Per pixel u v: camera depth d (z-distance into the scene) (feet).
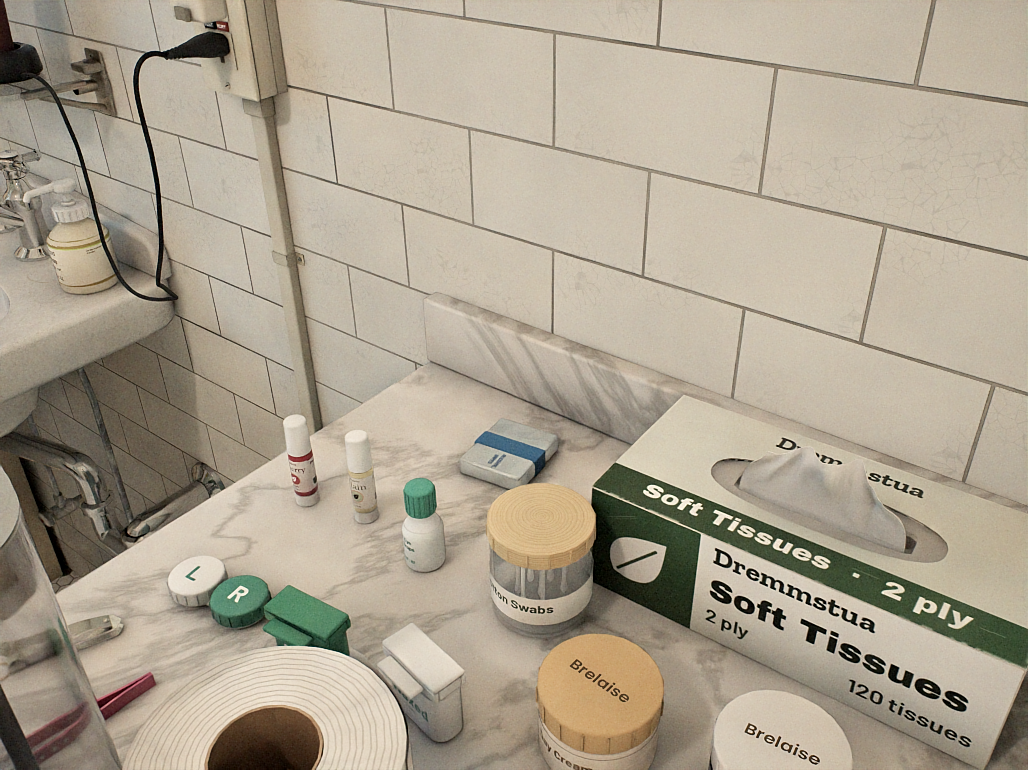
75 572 5.878
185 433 3.943
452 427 2.317
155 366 3.837
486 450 2.157
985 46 1.462
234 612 1.738
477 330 2.402
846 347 1.842
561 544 1.632
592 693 1.445
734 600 1.645
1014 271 1.583
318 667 1.267
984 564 1.545
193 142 2.946
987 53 1.465
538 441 2.185
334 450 2.241
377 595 1.834
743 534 1.613
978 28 1.457
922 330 1.730
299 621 1.579
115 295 3.241
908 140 1.596
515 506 1.721
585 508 1.714
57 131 3.471
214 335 3.412
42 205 3.663
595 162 2.021
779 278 1.867
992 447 1.746
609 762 1.419
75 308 3.161
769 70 1.693
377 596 1.832
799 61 1.652
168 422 4.001
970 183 1.565
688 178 1.896
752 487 1.723
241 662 1.277
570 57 1.943
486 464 2.112
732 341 2.005
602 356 2.220
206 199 3.044
